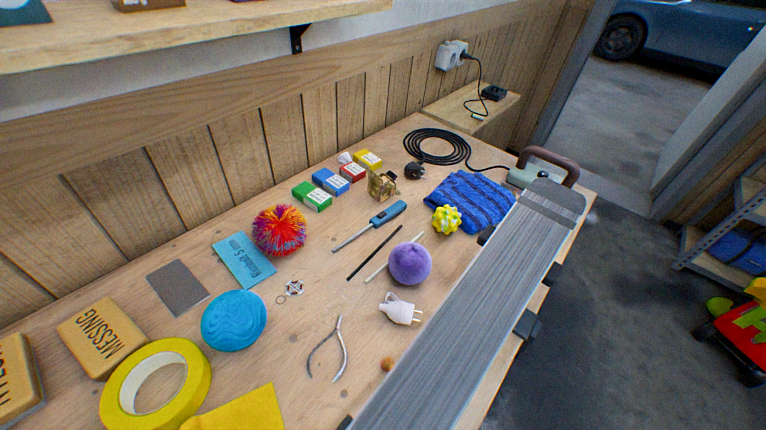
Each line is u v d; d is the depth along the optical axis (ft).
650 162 9.288
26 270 1.587
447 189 2.590
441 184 2.807
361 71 2.758
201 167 2.042
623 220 7.248
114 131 1.585
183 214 2.108
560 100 7.433
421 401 1.055
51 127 1.398
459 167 3.053
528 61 6.400
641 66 16.437
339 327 1.767
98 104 1.485
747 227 6.304
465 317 1.293
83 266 1.785
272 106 2.230
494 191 2.655
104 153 1.598
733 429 4.268
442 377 1.116
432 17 3.169
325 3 1.610
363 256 2.167
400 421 1.008
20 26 0.998
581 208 1.898
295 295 1.906
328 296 1.922
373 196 2.616
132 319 1.714
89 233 1.725
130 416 1.302
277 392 1.524
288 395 1.519
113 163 1.650
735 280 5.791
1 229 1.437
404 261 1.878
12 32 0.957
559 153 9.185
